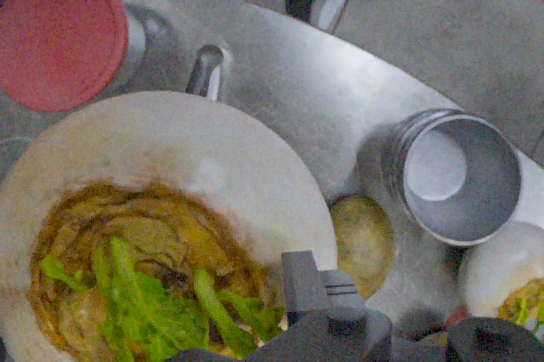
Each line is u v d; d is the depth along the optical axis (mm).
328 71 292
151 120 89
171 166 89
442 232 232
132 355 106
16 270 100
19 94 290
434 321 382
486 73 797
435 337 360
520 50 722
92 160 89
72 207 93
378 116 300
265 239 94
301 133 327
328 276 83
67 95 284
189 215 92
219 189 90
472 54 783
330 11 749
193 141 89
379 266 307
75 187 90
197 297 92
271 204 93
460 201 257
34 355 112
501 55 753
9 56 273
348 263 310
